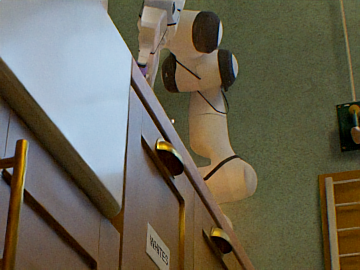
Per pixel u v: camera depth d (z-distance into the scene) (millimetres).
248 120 2625
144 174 1238
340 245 2296
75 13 960
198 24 1871
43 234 878
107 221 1042
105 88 1027
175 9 1796
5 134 805
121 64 1096
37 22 855
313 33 2680
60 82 896
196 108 2316
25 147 743
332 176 2402
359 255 2260
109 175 1006
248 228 2454
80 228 956
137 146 1197
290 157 2506
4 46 778
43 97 849
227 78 2257
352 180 2348
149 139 1258
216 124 2288
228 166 2224
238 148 2592
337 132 2481
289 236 2390
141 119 1232
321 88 2573
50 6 892
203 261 1511
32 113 846
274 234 2412
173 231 1348
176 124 2725
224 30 2828
